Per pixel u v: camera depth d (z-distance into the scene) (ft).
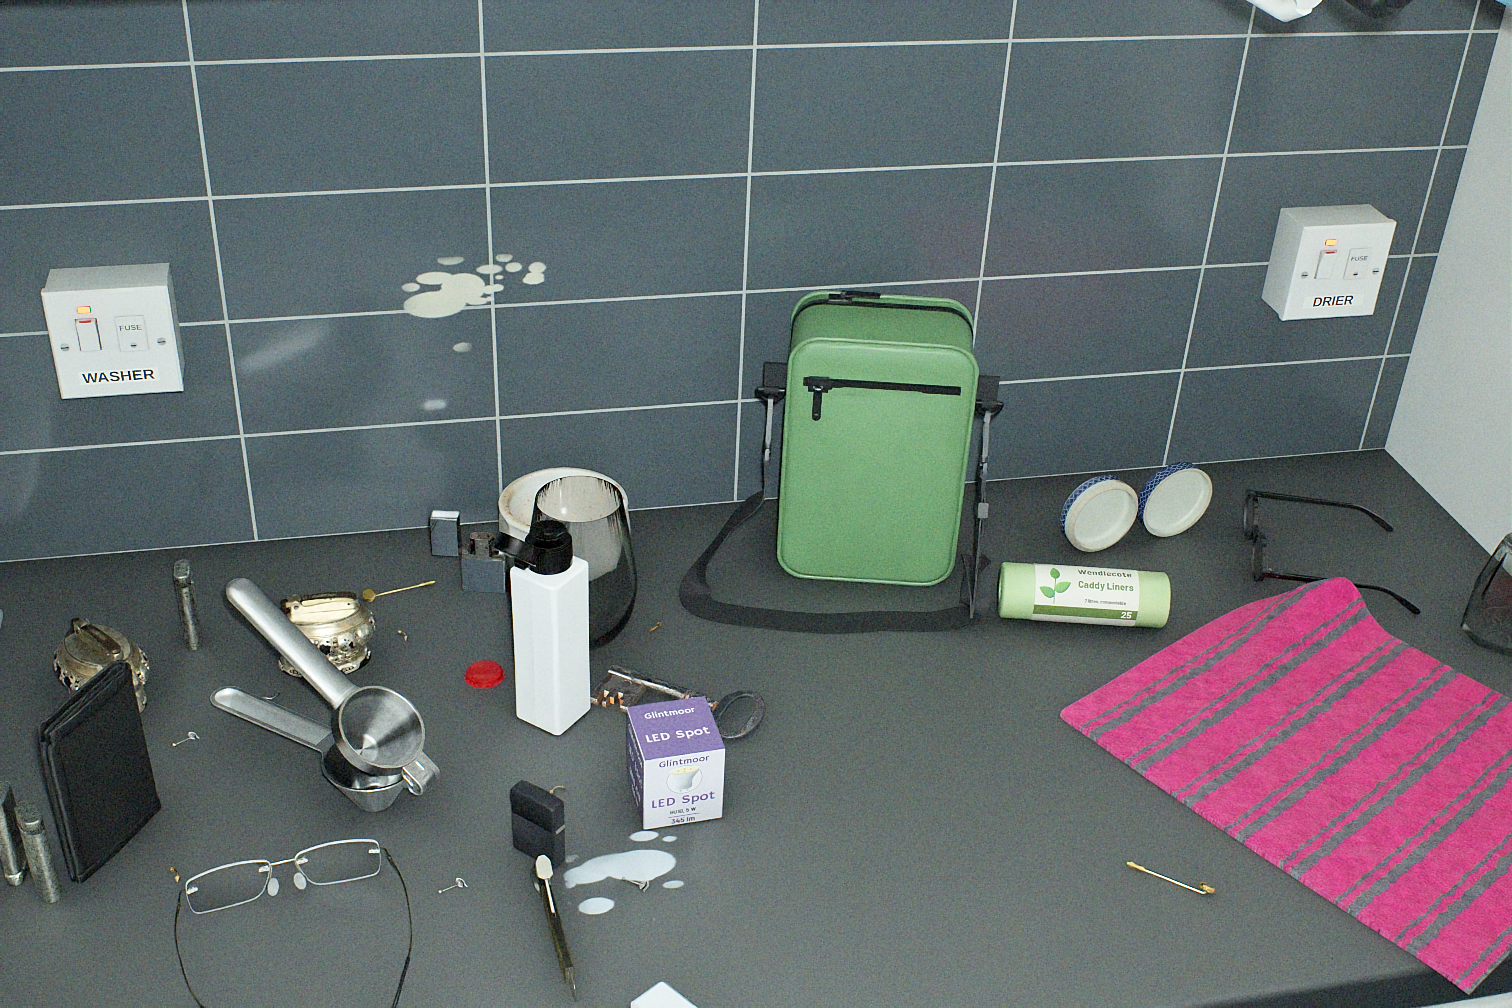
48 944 3.520
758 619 4.577
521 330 4.612
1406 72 4.781
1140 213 4.839
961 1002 3.505
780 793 4.014
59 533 4.634
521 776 4.022
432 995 3.458
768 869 3.802
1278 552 4.976
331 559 4.731
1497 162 4.842
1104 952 3.638
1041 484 5.236
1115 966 3.606
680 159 4.448
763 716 4.248
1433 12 4.697
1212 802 4.033
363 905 3.655
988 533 4.992
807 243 4.660
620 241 4.536
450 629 4.488
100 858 3.699
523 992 3.476
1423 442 5.310
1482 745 4.253
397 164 4.288
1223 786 4.083
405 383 4.621
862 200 4.627
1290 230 4.891
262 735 4.101
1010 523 5.043
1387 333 5.263
